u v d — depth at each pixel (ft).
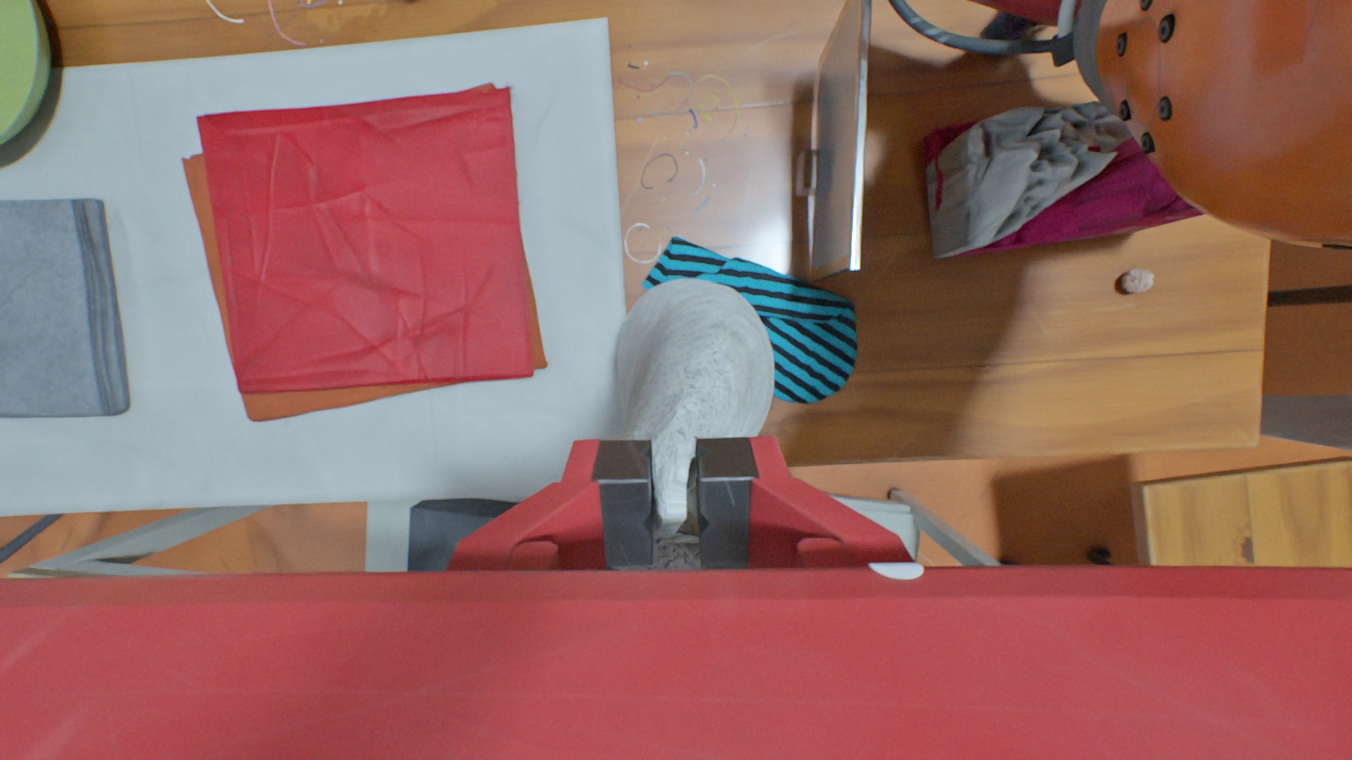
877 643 0.165
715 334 0.538
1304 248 3.712
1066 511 3.993
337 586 0.197
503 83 1.563
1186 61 0.519
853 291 1.549
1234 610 0.172
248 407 1.675
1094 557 3.888
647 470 0.316
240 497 1.724
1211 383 1.503
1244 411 1.505
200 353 1.714
